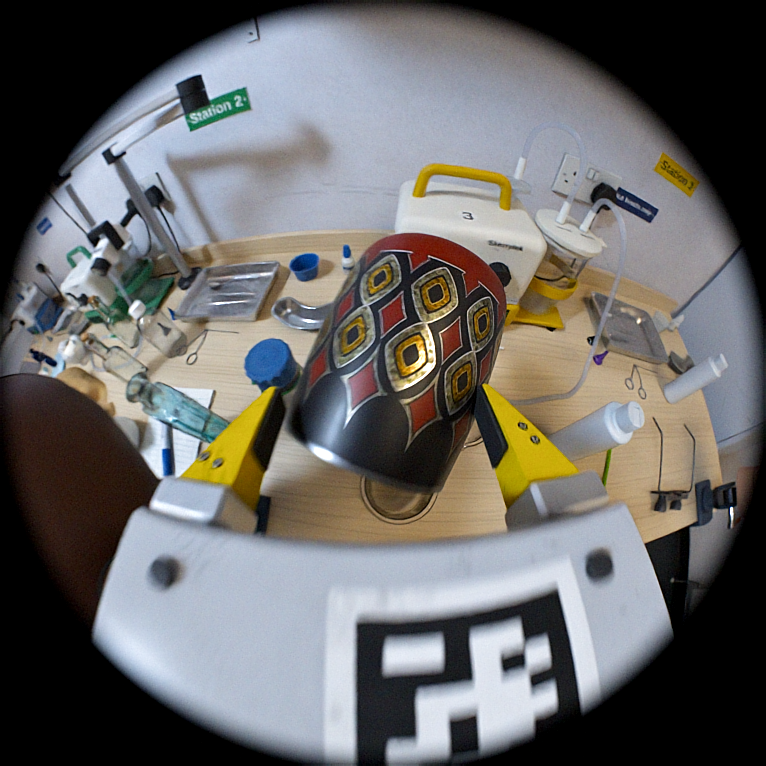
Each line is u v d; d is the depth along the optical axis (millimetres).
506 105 230
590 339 414
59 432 55
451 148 326
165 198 379
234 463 68
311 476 329
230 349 423
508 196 265
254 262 488
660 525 252
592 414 235
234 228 500
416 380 88
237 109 246
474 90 220
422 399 88
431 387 89
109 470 78
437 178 385
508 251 277
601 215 355
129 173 237
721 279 283
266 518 294
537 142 274
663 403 355
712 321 344
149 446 334
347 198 442
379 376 88
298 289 482
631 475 302
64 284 317
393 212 466
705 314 368
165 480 57
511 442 75
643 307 480
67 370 340
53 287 556
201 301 485
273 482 324
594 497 53
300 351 416
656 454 311
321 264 515
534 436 76
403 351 88
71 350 367
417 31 141
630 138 186
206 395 376
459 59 176
